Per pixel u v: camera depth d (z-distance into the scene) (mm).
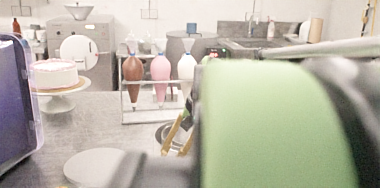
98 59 2749
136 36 3426
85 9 2662
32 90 1263
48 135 1148
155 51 3072
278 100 83
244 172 69
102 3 3251
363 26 3123
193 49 2959
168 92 1528
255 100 83
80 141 1114
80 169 926
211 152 74
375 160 75
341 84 95
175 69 3070
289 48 385
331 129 77
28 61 2669
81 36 2629
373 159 76
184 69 1271
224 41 3337
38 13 3171
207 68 106
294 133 75
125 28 3377
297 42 3197
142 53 2959
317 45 299
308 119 78
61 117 1305
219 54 2984
